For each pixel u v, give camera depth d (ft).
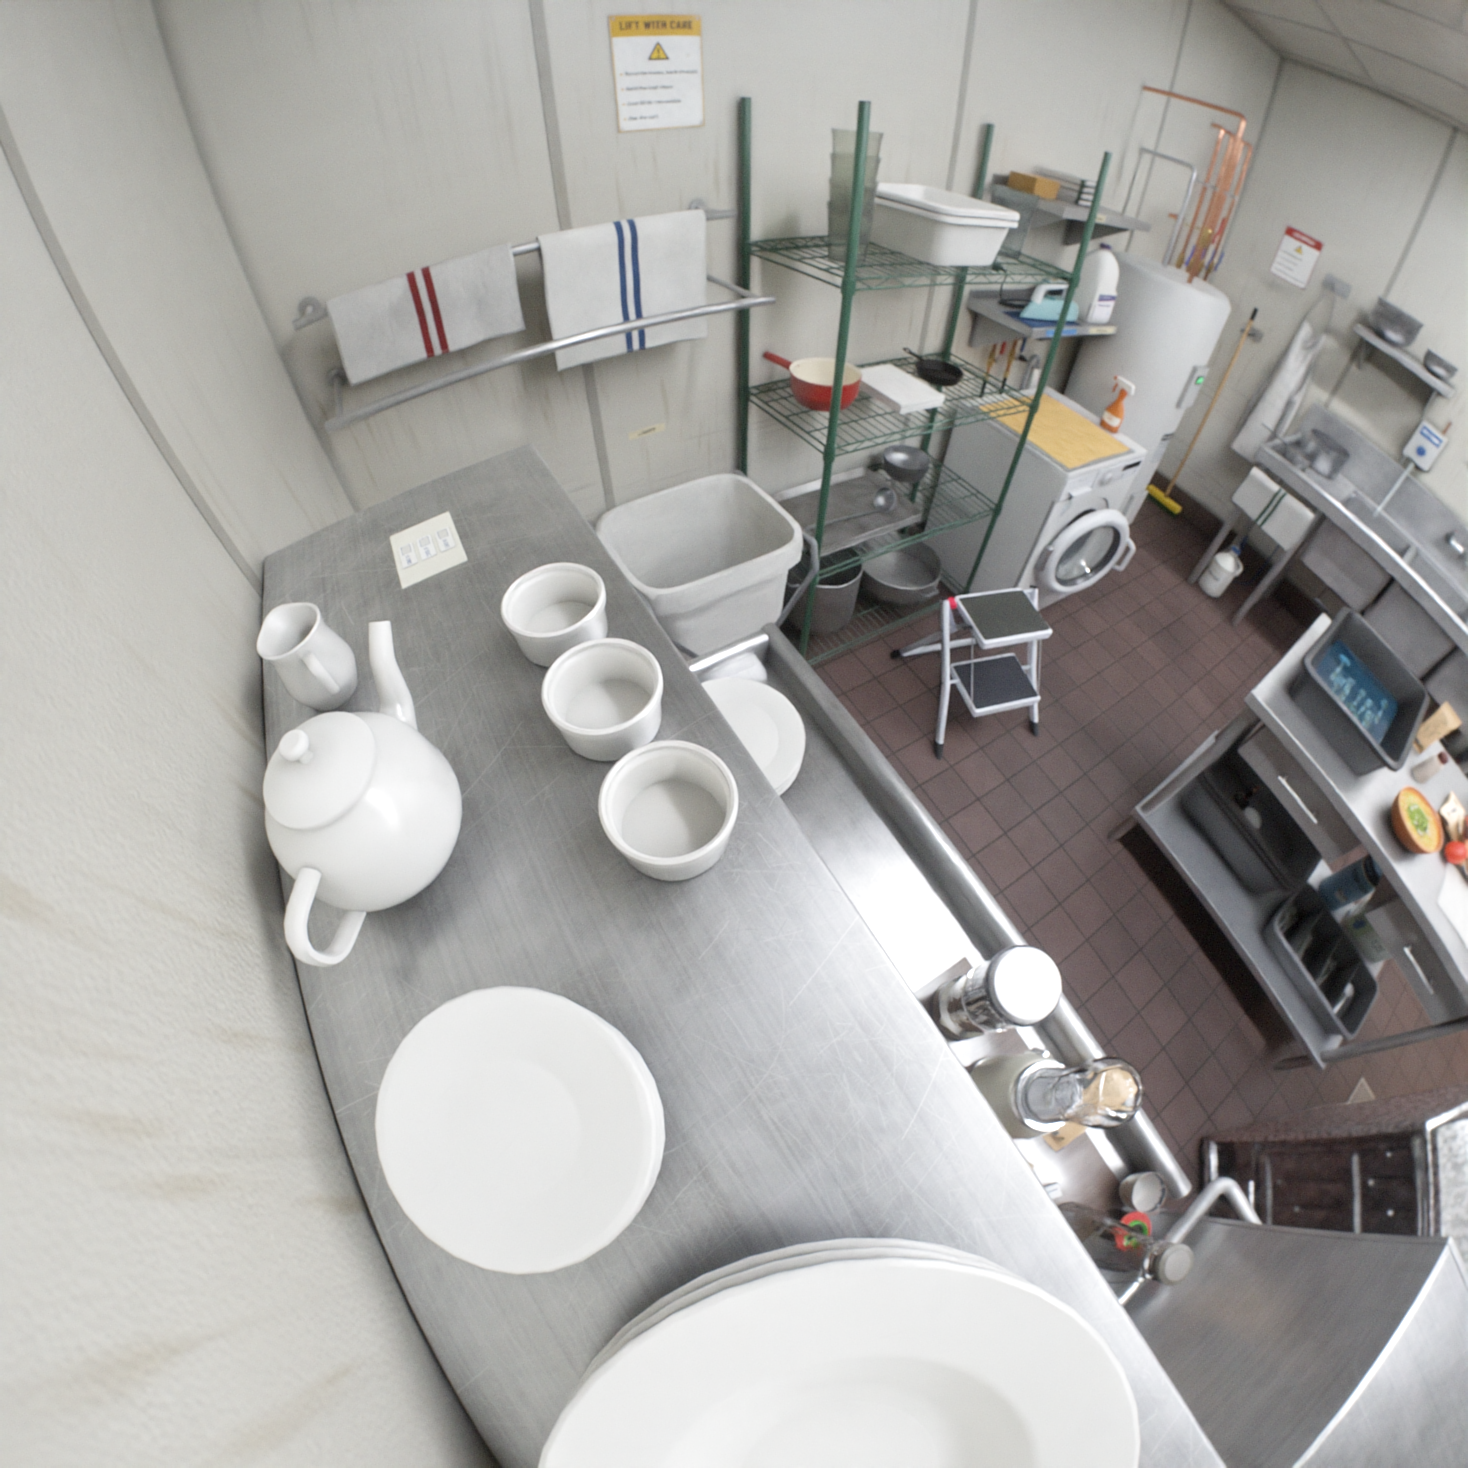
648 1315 0.655
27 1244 0.243
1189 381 5.652
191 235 1.676
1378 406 5.274
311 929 1.153
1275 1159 3.264
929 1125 0.936
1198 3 2.488
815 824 3.523
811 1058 1.018
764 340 5.068
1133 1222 1.989
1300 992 4.344
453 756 1.393
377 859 0.964
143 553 1.069
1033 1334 0.526
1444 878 2.776
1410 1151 1.986
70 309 0.781
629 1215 0.736
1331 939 4.474
